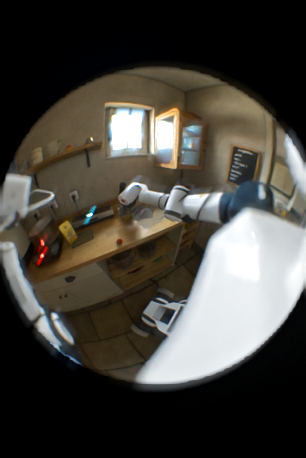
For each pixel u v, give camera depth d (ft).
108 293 2.616
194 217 1.028
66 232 1.517
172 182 4.065
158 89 1.096
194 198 0.971
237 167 2.003
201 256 4.822
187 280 3.843
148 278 3.952
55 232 1.474
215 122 1.679
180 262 4.618
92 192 2.506
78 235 1.897
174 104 1.774
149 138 2.667
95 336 1.534
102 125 1.479
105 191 2.747
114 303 2.900
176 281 3.833
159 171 3.424
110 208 2.434
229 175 2.356
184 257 4.853
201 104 1.462
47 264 1.122
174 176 3.936
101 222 2.335
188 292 3.390
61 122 0.661
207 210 0.811
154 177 3.464
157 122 2.067
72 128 1.029
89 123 1.228
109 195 2.898
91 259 1.465
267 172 1.234
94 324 1.962
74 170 1.818
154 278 3.955
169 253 4.210
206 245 4.318
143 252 2.806
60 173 1.578
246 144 1.377
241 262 0.176
